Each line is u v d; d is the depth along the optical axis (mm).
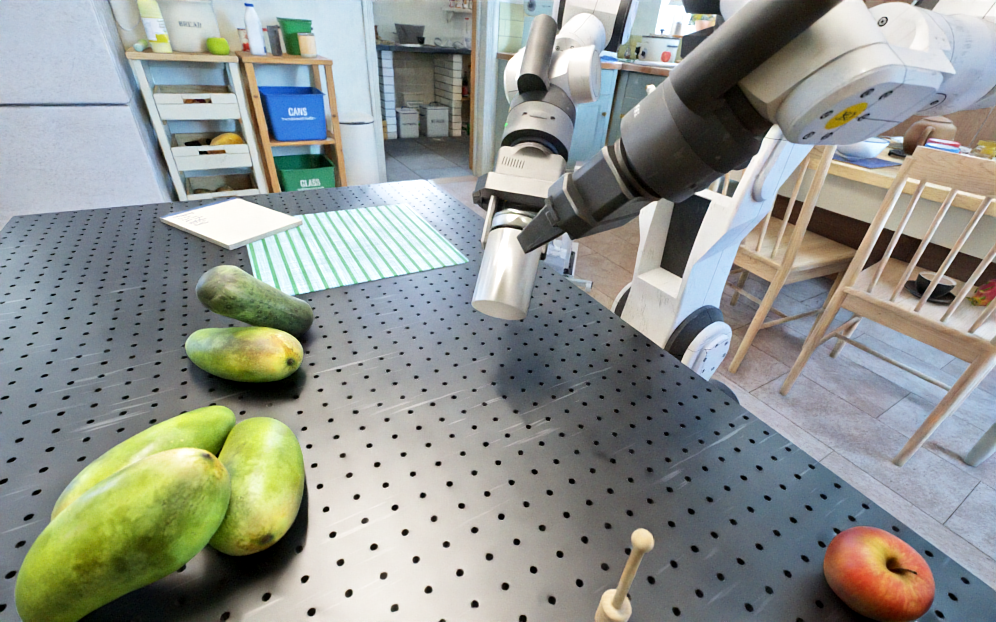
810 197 1345
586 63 544
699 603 328
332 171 2687
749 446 462
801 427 1497
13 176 1811
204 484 279
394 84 4917
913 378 1774
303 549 342
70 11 1671
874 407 1609
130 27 2213
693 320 704
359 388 494
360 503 377
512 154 531
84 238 754
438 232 881
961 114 2156
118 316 575
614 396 512
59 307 583
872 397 1656
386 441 435
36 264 671
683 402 512
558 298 694
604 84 3173
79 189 1935
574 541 362
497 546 354
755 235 1720
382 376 514
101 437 415
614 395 514
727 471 433
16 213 1870
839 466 1365
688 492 409
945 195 1270
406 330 594
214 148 2307
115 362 502
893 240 1257
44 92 1740
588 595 328
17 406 440
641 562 351
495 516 376
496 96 3389
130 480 268
